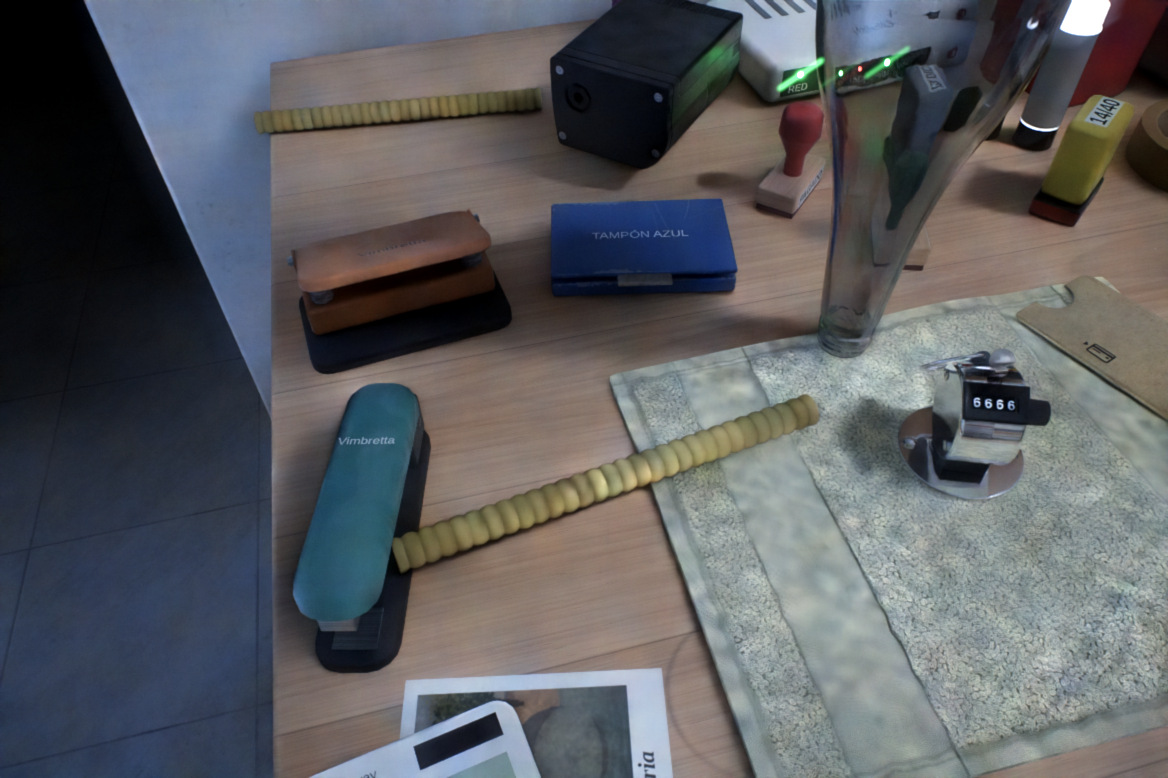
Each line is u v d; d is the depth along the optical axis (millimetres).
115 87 2217
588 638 344
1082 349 439
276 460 410
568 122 543
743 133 598
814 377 433
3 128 2090
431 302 461
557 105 538
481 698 328
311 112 604
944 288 483
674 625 347
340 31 699
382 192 560
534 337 464
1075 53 525
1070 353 438
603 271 473
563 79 522
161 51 676
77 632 1171
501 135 604
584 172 570
